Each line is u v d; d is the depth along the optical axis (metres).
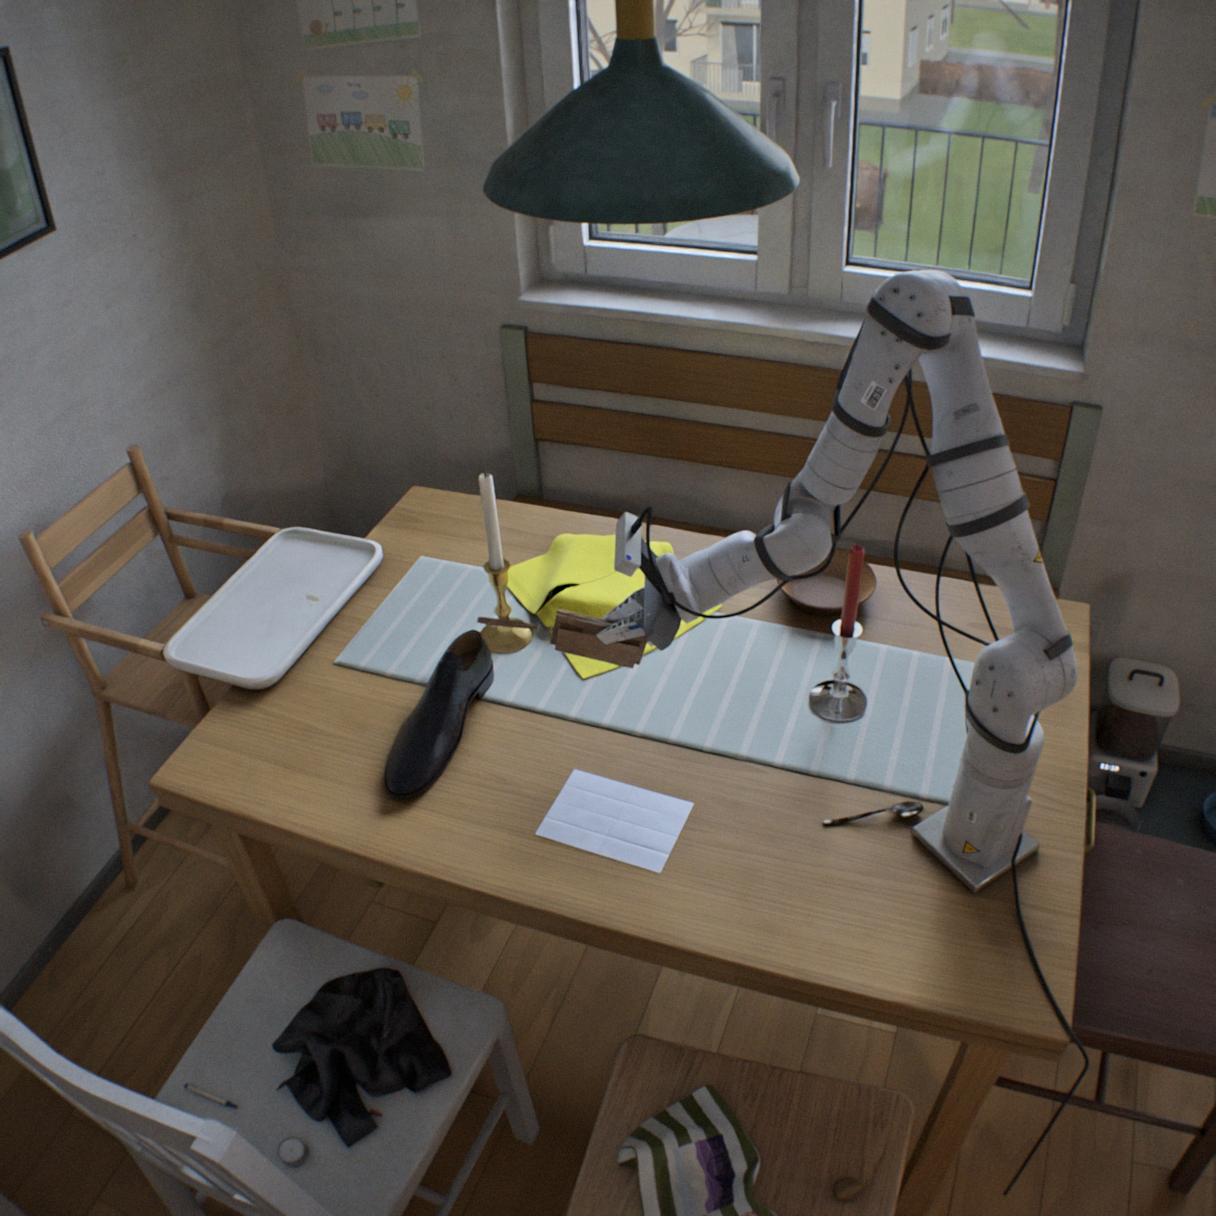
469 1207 1.684
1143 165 1.665
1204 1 1.461
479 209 2.195
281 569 1.871
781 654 1.653
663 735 1.527
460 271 2.306
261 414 2.519
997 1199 1.633
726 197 0.998
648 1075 1.415
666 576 1.318
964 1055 1.260
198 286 2.202
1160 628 2.210
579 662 1.655
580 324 2.286
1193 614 2.158
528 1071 1.894
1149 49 1.542
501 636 1.697
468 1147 1.775
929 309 1.061
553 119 1.051
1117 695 2.154
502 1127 1.805
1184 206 1.678
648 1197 1.258
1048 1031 1.117
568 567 1.773
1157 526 2.072
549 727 1.552
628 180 0.988
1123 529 2.107
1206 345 1.811
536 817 1.418
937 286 1.069
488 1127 1.602
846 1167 1.288
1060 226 1.862
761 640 1.681
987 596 1.746
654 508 2.520
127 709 2.248
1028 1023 1.128
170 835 2.373
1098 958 1.506
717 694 1.590
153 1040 1.946
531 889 1.324
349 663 1.681
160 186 2.015
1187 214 1.684
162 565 2.281
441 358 2.470
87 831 2.177
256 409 2.496
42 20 1.617
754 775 1.459
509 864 1.357
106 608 2.133
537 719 1.566
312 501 2.806
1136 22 1.587
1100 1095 1.565
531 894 1.318
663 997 2.009
